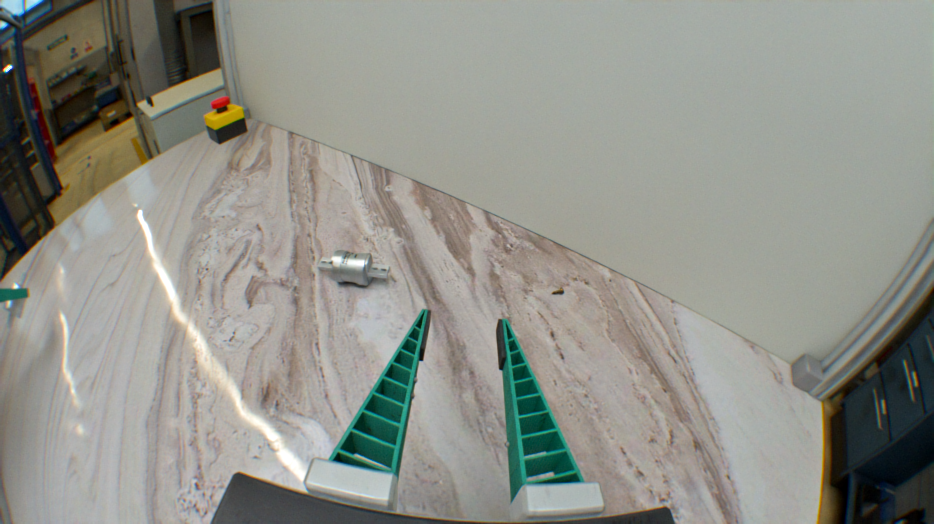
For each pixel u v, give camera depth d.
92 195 1.758
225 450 0.171
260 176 0.428
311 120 0.492
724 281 0.263
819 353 0.216
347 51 0.368
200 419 0.182
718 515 0.151
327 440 0.193
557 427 0.117
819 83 0.128
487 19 0.259
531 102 0.287
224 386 0.206
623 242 0.312
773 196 0.198
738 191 0.217
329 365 0.235
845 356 0.177
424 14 0.286
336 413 0.208
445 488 0.179
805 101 0.143
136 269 0.275
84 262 0.266
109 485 0.113
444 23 0.282
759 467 0.173
